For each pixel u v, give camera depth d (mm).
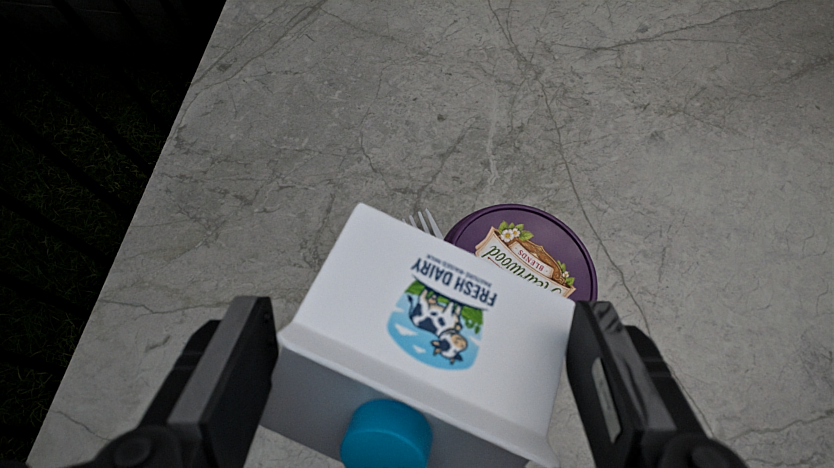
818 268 468
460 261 129
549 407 117
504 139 546
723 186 508
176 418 86
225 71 609
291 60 610
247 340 104
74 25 893
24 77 1642
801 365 433
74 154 1503
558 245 371
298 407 123
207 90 598
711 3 610
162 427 83
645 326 454
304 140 560
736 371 434
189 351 106
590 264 364
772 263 472
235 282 494
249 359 106
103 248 1362
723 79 562
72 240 938
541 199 513
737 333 447
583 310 113
